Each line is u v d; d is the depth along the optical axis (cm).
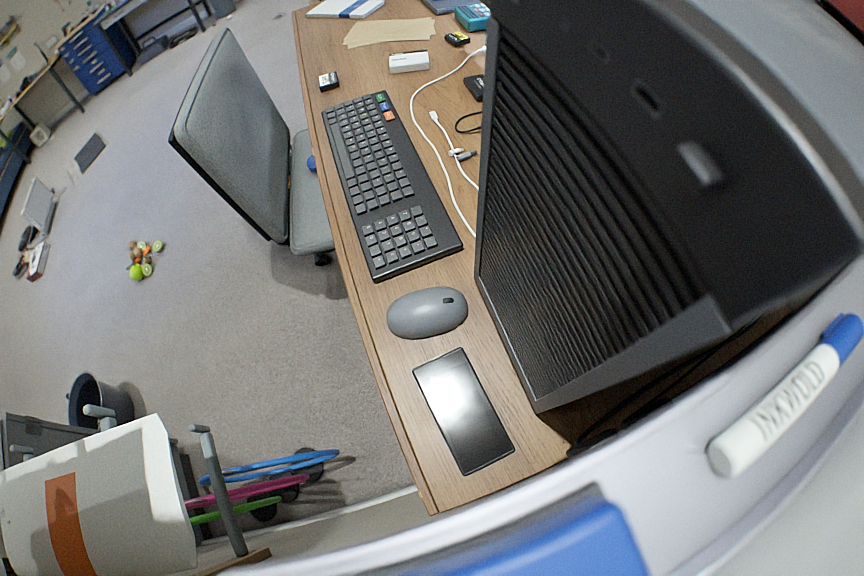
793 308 50.5
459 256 52.3
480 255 41.4
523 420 44.5
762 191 7.2
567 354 26.6
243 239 137.3
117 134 173.1
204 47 208.2
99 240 138.4
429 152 59.4
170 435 106.5
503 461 42.6
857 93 7.6
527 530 9.5
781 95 6.1
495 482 41.6
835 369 11.1
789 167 6.1
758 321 49.7
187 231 139.1
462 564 8.5
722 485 11.0
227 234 138.2
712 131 8.0
